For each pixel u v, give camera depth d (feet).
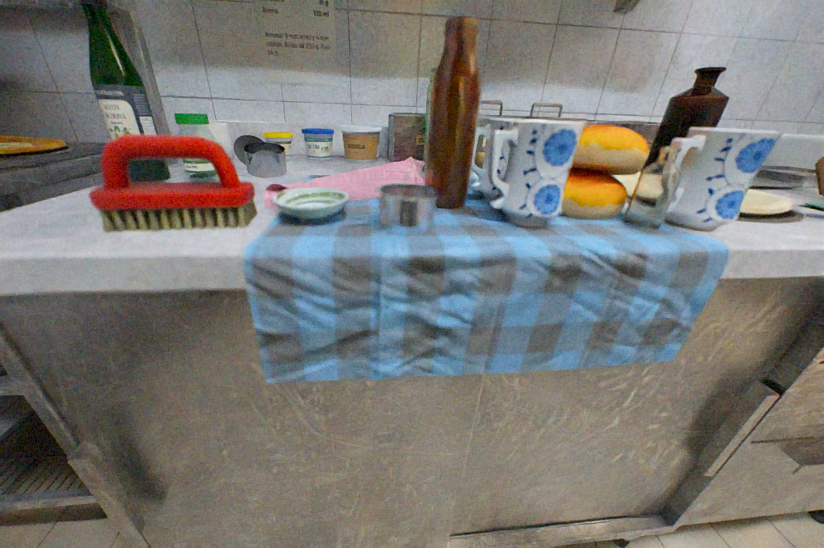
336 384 1.356
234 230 1.059
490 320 1.067
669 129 2.164
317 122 2.825
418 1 2.505
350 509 1.816
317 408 1.411
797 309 1.544
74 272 0.878
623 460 2.018
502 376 1.548
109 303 1.076
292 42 2.535
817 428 1.946
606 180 1.270
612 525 2.350
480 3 2.551
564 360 1.194
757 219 1.370
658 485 2.217
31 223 1.054
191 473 1.527
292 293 0.943
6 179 1.471
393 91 2.774
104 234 0.988
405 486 1.766
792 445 2.011
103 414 1.300
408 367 1.133
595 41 2.756
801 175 2.190
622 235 1.131
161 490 1.563
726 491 2.213
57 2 2.220
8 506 2.282
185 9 2.385
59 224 1.054
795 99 3.166
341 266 0.926
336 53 2.598
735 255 1.087
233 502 1.670
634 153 1.175
